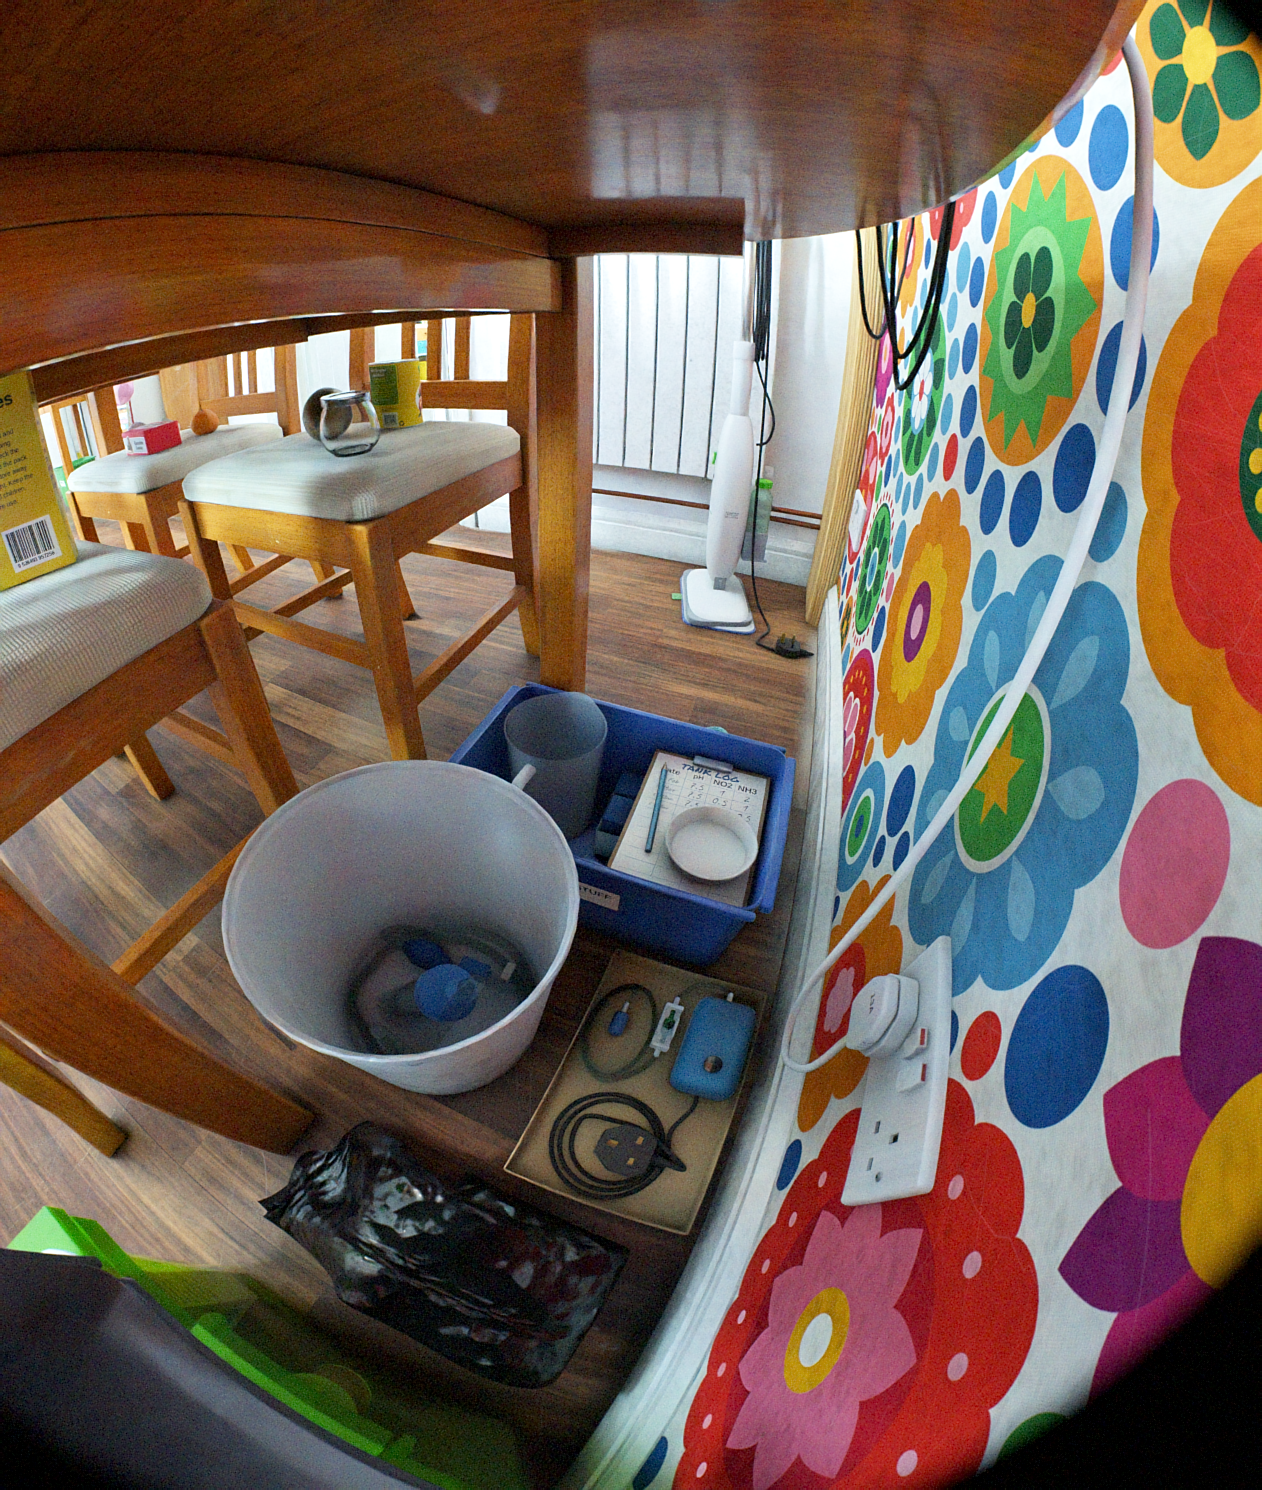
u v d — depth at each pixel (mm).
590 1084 429
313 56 104
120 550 415
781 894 606
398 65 121
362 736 891
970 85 77
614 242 435
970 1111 125
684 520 1416
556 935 421
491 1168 357
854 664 728
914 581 487
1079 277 152
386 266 290
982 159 124
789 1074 343
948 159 139
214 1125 264
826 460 1163
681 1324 182
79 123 94
